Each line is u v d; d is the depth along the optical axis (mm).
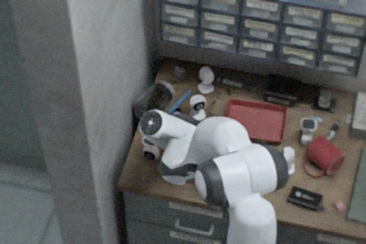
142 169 2710
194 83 2930
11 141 3685
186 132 2306
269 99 2859
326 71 2627
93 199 2599
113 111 2573
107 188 2694
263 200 1956
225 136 1993
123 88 2641
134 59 2709
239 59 2931
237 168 1932
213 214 2695
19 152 3737
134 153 2749
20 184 3760
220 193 1922
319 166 2680
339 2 2430
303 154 2745
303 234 2655
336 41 2522
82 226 2745
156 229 2856
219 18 2569
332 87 2922
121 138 2749
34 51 2123
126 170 2708
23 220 3647
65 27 2025
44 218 3652
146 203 2745
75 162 2465
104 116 2478
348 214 2587
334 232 2574
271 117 2833
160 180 2684
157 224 2838
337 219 2596
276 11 2489
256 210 1925
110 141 2610
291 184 2675
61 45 2080
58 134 2377
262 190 1958
